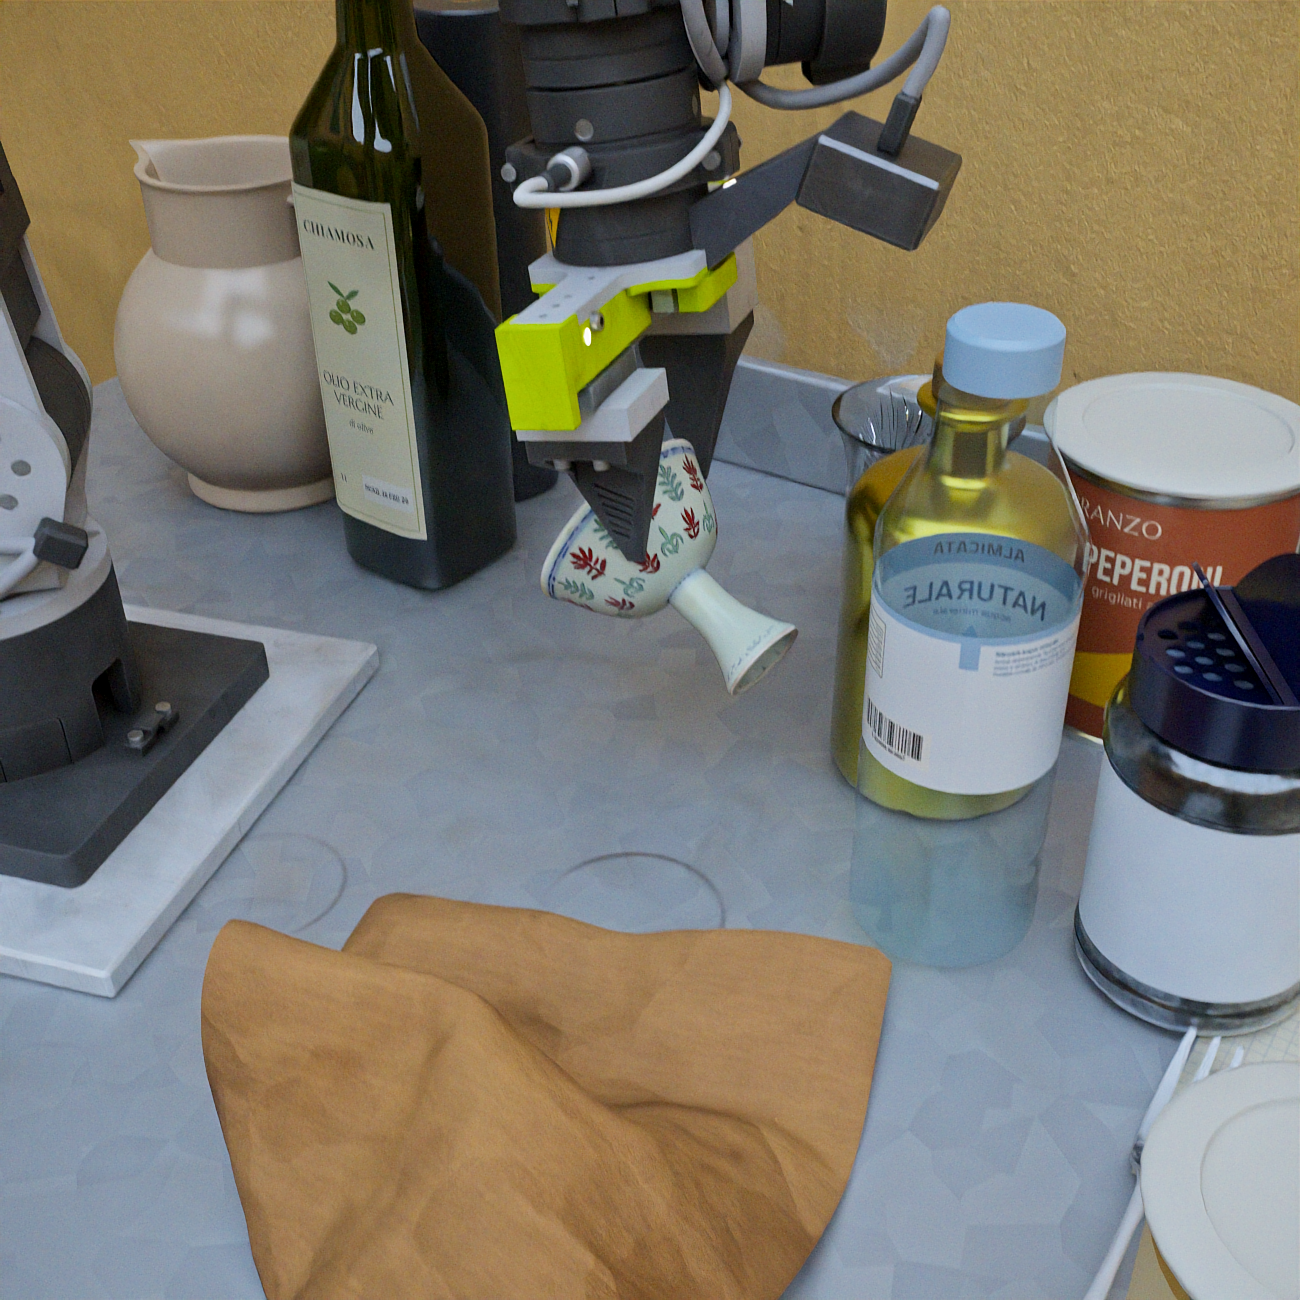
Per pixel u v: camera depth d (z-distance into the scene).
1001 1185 0.453
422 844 0.585
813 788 0.608
